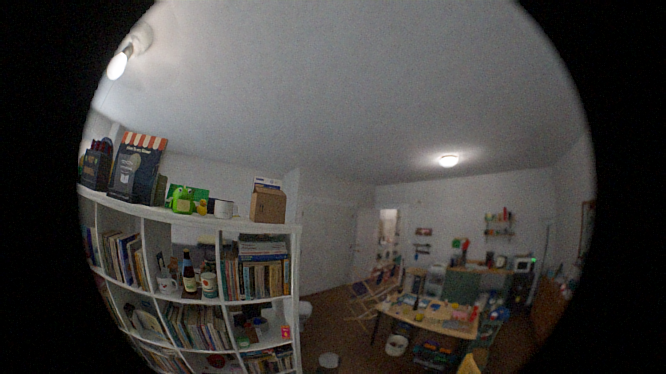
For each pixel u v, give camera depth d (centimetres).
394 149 177.1
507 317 46.0
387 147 174.0
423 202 320.4
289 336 57.8
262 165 286.9
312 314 203.8
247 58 57.6
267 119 126.4
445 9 21.4
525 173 139.8
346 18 39.3
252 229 55.1
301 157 232.1
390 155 197.6
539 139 60.2
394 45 50.7
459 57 43.6
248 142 176.9
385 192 409.8
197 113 99.2
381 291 296.9
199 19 20.0
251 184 307.5
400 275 324.1
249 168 306.3
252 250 55.5
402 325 140.8
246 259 53.2
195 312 36.4
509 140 92.1
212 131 138.9
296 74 75.8
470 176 240.4
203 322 32.8
